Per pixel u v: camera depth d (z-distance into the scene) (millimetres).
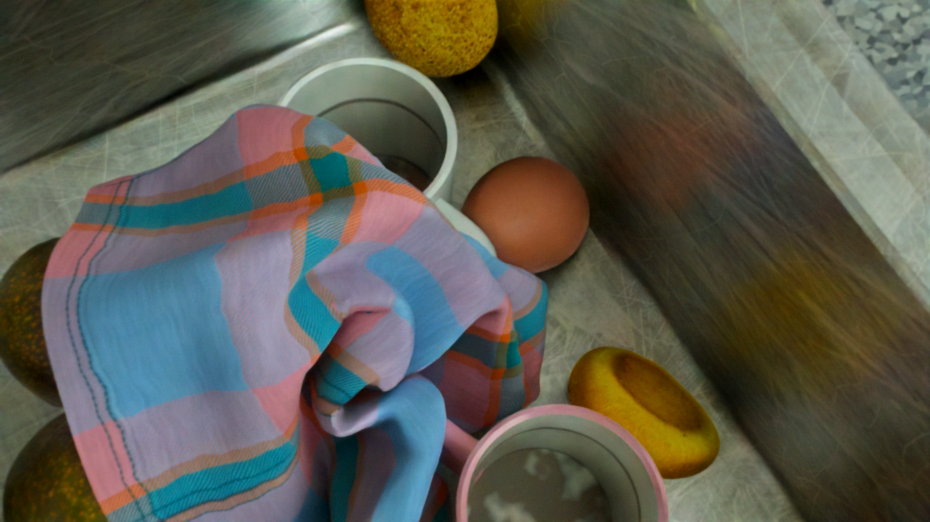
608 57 395
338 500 388
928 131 314
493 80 508
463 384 431
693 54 340
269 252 336
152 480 362
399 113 438
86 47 436
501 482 436
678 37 343
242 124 379
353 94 425
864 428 358
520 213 413
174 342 347
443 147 421
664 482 444
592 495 435
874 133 310
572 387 412
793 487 435
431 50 470
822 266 332
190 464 366
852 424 364
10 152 469
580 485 436
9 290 367
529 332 435
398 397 356
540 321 433
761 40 320
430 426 354
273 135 369
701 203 384
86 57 441
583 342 464
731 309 404
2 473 437
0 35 406
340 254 373
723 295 405
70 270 361
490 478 436
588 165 463
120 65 456
